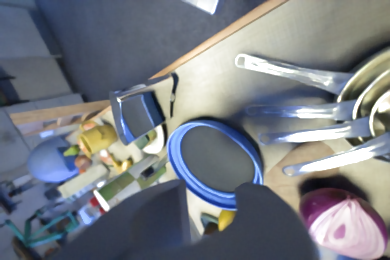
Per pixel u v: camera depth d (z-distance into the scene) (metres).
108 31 1.411
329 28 0.119
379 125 0.121
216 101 0.214
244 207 0.057
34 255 1.986
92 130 0.433
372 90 0.110
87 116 0.728
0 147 1.655
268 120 0.181
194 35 0.918
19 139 1.786
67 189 0.605
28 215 2.015
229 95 0.198
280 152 0.187
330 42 0.122
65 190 0.600
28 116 0.396
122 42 1.353
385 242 0.110
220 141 0.234
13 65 2.122
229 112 0.208
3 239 1.800
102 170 0.705
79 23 1.672
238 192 0.075
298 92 0.151
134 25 1.181
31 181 1.990
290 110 0.125
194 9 0.852
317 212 0.137
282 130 0.175
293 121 0.164
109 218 0.057
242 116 0.199
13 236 1.871
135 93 0.173
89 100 2.446
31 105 1.918
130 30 1.230
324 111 0.112
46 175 1.220
